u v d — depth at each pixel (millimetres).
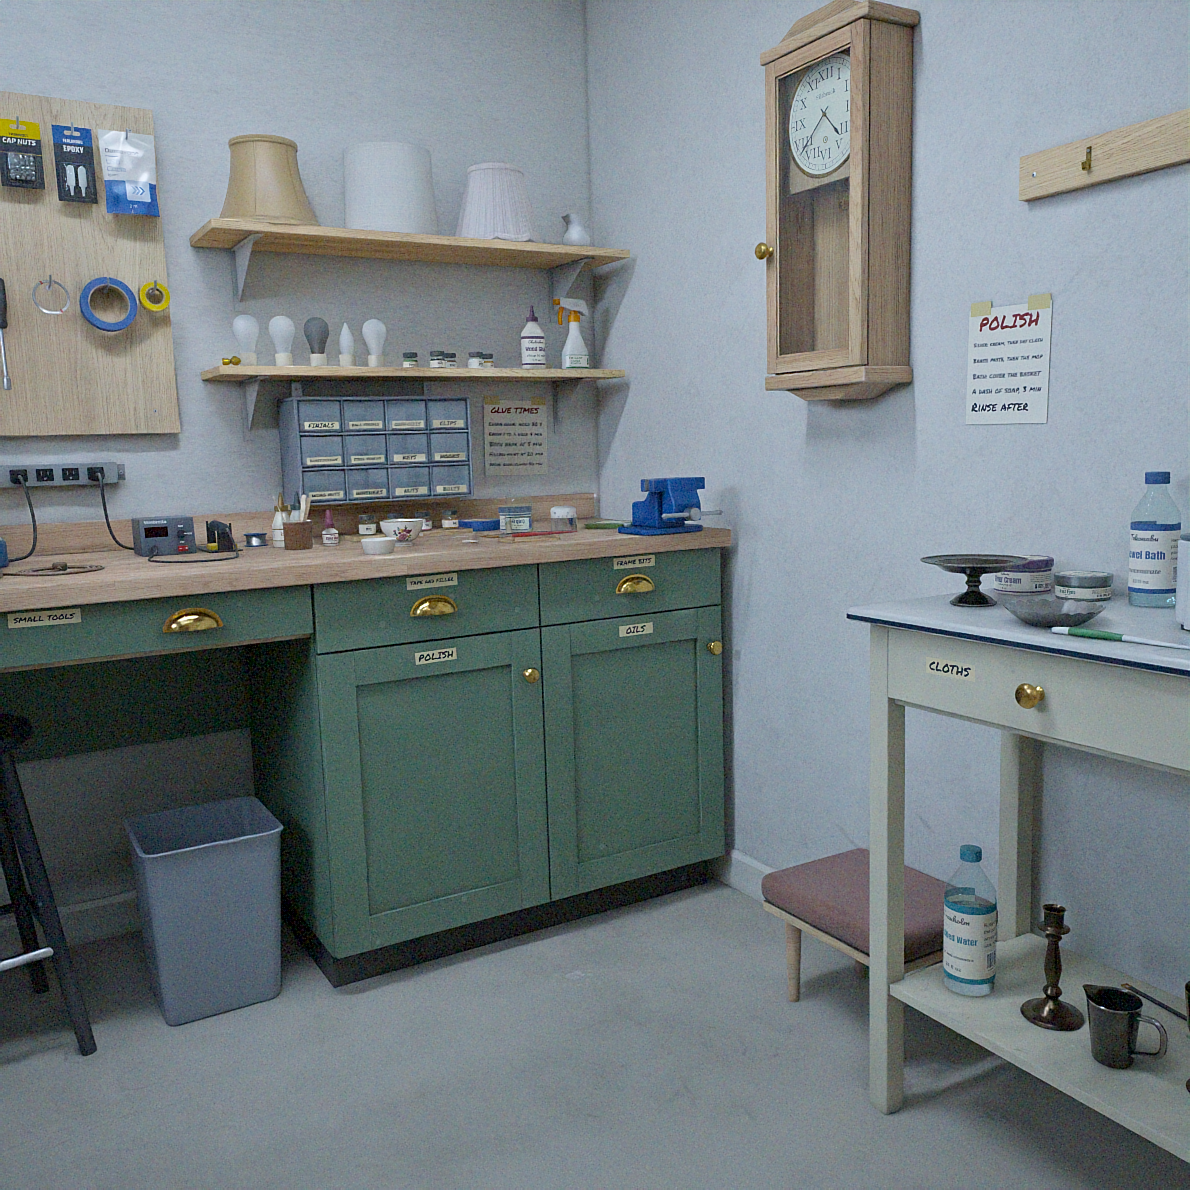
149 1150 1784
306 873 2360
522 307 2960
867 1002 2171
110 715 2508
